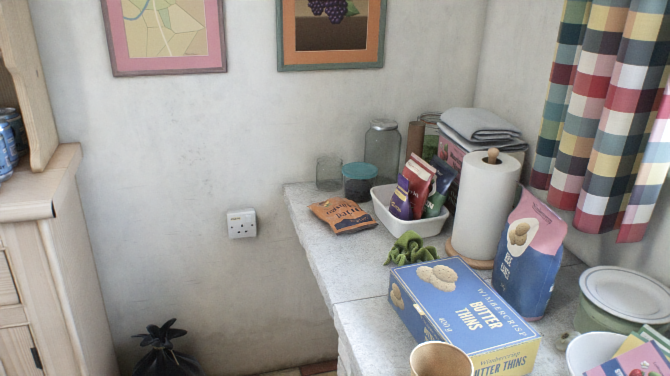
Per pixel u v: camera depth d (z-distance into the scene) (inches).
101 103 51.32
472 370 29.28
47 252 42.71
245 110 55.72
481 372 32.40
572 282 44.02
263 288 66.86
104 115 51.91
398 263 44.74
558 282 43.98
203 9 49.90
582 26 38.50
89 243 56.93
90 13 47.53
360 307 40.33
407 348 36.33
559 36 39.85
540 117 51.02
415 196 50.45
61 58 48.52
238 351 70.41
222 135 56.25
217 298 65.58
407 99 60.49
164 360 61.11
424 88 60.46
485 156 44.62
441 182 49.63
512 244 39.07
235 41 52.25
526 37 51.87
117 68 50.04
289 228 63.90
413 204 50.60
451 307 35.56
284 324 70.52
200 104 54.10
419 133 54.29
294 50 54.13
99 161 53.81
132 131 53.39
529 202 39.66
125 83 51.11
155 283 62.13
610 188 36.34
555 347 36.69
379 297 41.58
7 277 42.92
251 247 63.60
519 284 38.32
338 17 53.84
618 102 33.83
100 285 60.22
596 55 36.09
